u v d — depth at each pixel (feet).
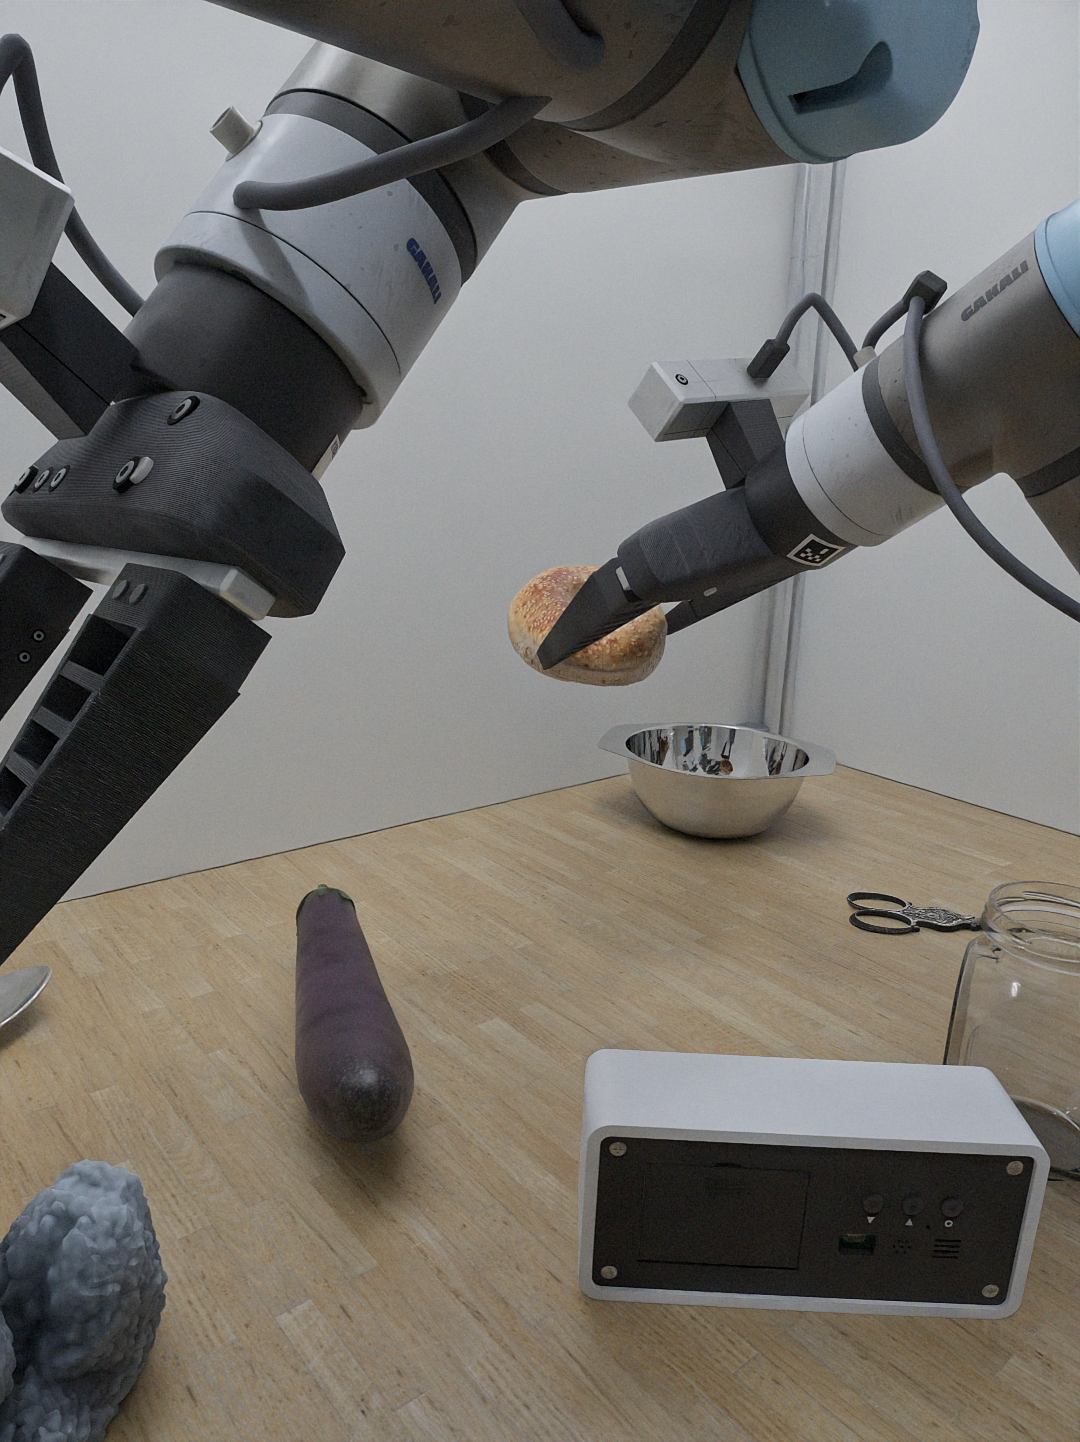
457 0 0.485
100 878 2.071
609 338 2.608
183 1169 1.301
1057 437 1.083
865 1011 1.746
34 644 0.858
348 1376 1.016
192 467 0.593
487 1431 0.963
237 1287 1.120
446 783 2.586
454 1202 1.264
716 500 1.394
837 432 1.258
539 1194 1.284
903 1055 1.618
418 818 2.554
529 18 0.455
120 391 0.773
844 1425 0.981
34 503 0.782
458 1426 0.967
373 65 0.754
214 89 1.880
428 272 0.786
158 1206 1.235
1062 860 2.459
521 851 2.393
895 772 3.028
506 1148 1.368
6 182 0.552
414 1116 1.426
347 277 0.737
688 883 2.249
